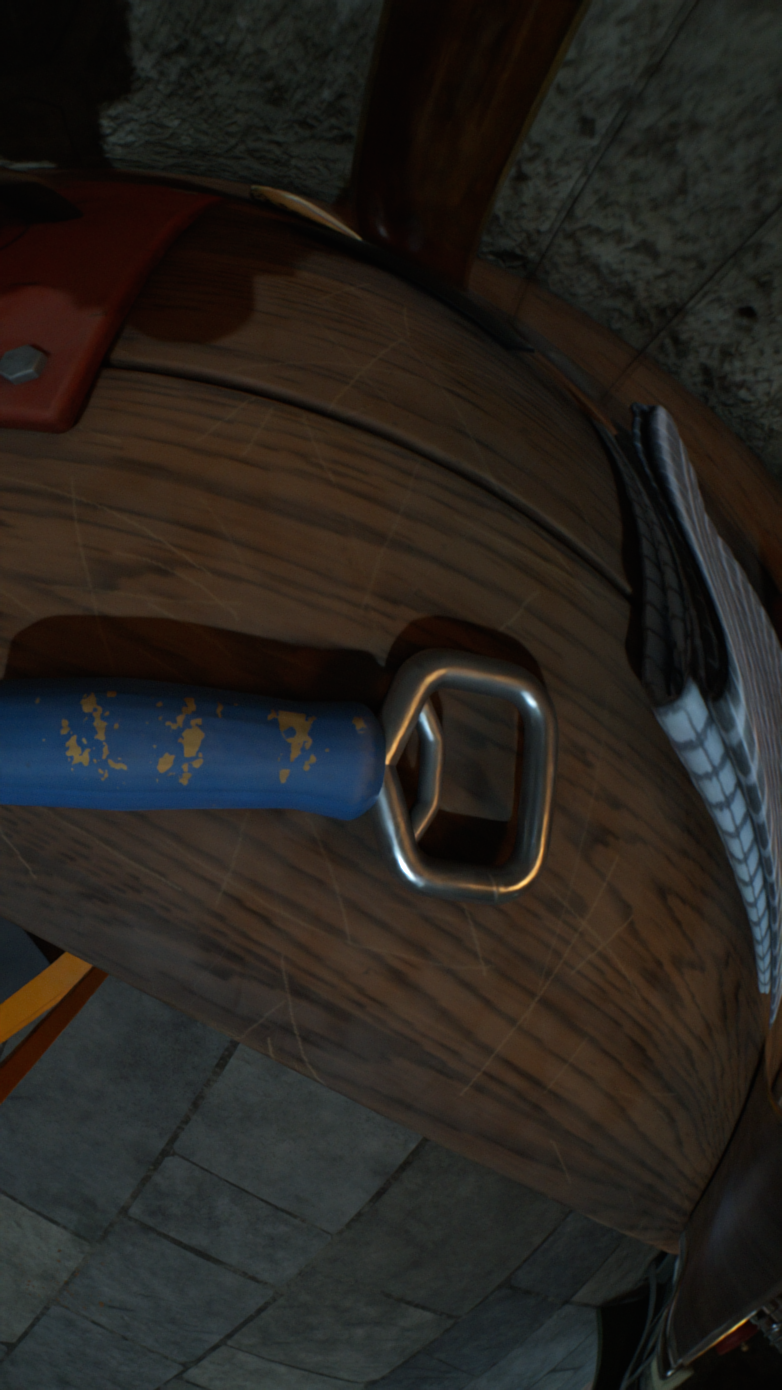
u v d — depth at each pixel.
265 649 0.118
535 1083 0.112
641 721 0.079
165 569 0.121
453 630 0.098
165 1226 1.191
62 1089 1.202
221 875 0.135
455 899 0.103
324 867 0.125
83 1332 1.401
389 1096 0.130
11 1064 0.542
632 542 0.058
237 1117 1.060
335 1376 1.117
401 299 0.055
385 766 0.100
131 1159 1.179
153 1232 1.210
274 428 0.099
